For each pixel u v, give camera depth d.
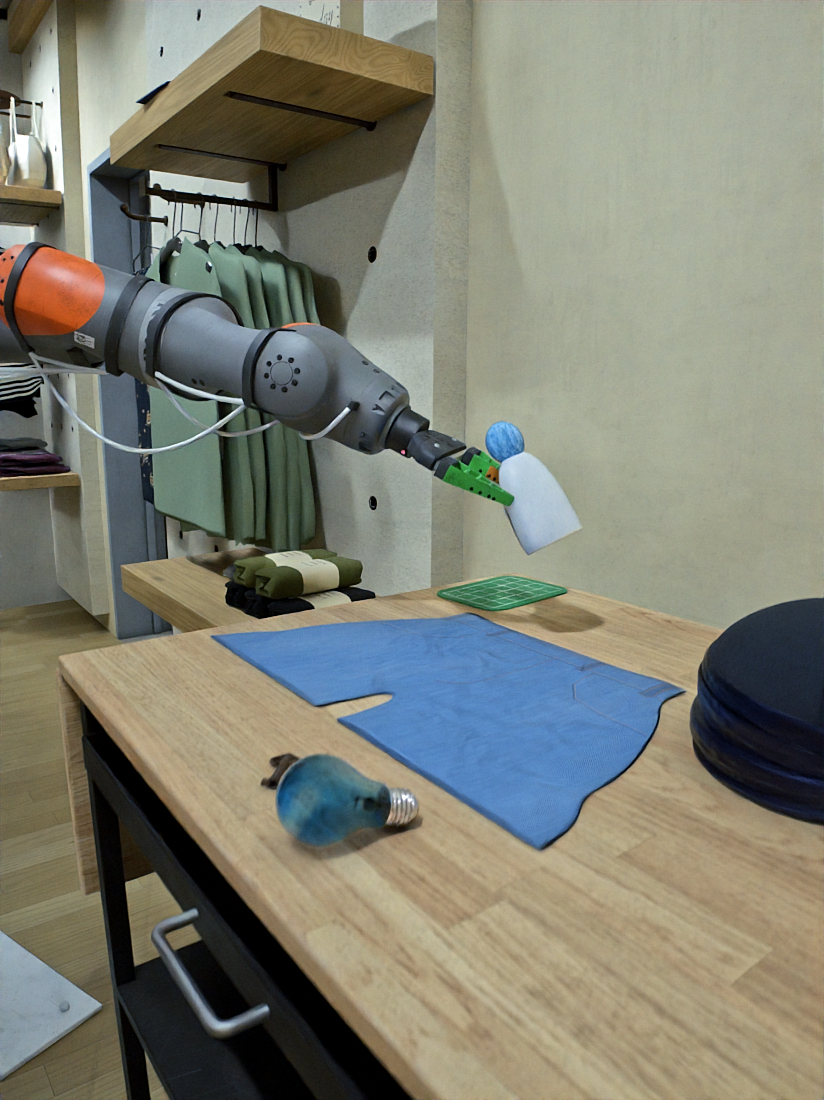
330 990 0.407
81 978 1.555
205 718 0.720
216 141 1.575
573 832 0.540
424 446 0.899
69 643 3.624
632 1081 0.338
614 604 1.113
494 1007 0.383
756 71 0.958
